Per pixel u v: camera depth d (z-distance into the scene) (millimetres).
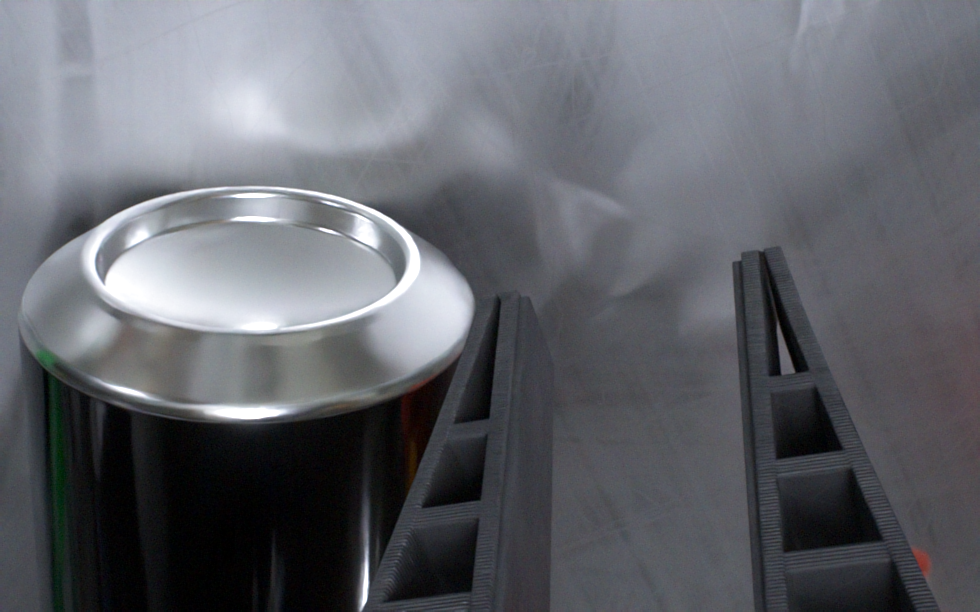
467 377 161
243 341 216
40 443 230
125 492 221
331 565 227
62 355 220
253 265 253
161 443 215
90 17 255
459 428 156
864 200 270
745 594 308
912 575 129
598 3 254
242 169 267
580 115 263
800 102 262
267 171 267
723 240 274
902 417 290
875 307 280
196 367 214
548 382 172
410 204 270
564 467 295
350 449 220
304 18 255
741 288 161
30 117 263
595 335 282
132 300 237
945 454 294
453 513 148
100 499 223
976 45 258
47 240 273
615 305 279
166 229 252
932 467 295
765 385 149
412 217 271
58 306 227
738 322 158
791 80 260
